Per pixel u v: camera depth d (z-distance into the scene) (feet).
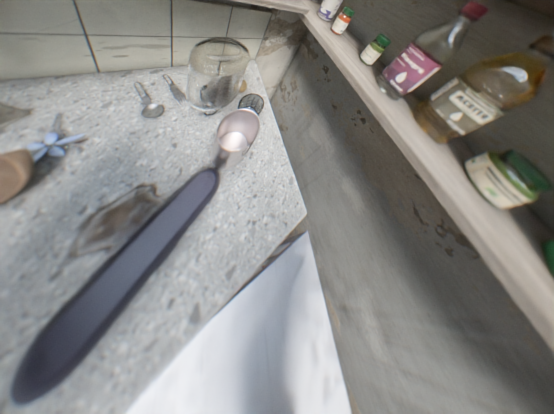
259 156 1.483
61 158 0.976
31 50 1.081
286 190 1.383
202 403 0.865
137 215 0.950
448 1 1.282
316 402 1.002
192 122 1.439
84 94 1.244
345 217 1.986
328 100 2.289
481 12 0.848
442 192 0.744
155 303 0.788
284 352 1.074
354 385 1.807
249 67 2.268
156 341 0.727
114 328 0.708
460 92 0.894
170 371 0.886
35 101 1.100
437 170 0.809
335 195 2.124
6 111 0.994
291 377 1.024
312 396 1.010
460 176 0.858
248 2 1.114
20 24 0.982
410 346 1.399
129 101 1.341
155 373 0.682
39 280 0.711
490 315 1.055
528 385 0.934
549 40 0.725
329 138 2.247
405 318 1.437
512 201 0.743
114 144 1.120
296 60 2.974
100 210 0.906
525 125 0.975
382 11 1.709
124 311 0.743
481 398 1.072
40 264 0.735
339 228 2.052
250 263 1.008
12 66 1.082
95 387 0.621
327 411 0.997
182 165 1.199
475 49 1.154
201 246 0.972
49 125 1.050
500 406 1.010
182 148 1.273
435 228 1.294
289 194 1.371
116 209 0.931
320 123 2.402
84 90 1.261
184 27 1.536
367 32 1.840
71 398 0.594
